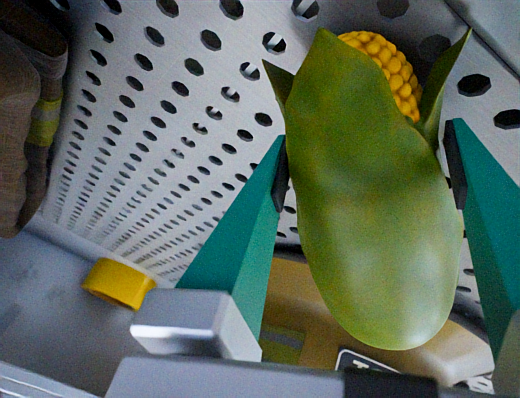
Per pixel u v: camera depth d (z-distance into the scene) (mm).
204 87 183
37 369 613
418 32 124
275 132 191
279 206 127
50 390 476
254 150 211
